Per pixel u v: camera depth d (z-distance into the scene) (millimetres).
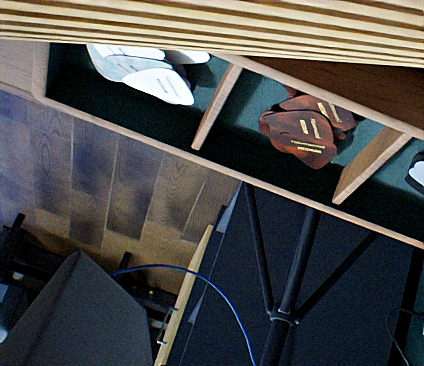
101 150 3001
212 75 345
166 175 3048
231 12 147
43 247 4261
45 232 4029
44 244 4210
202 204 3203
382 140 340
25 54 381
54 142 3047
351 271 2455
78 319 75
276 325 1849
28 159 3258
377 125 347
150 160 2968
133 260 4053
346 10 147
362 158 359
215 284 2320
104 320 78
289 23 150
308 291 2391
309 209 1853
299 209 2489
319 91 297
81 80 366
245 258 2377
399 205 395
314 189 383
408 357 2384
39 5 142
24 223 3991
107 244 3939
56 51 339
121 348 78
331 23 150
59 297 74
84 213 3640
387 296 2454
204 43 158
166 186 3138
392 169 377
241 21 148
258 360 2267
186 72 348
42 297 75
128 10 146
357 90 302
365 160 353
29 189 3555
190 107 374
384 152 331
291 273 1847
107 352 76
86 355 73
